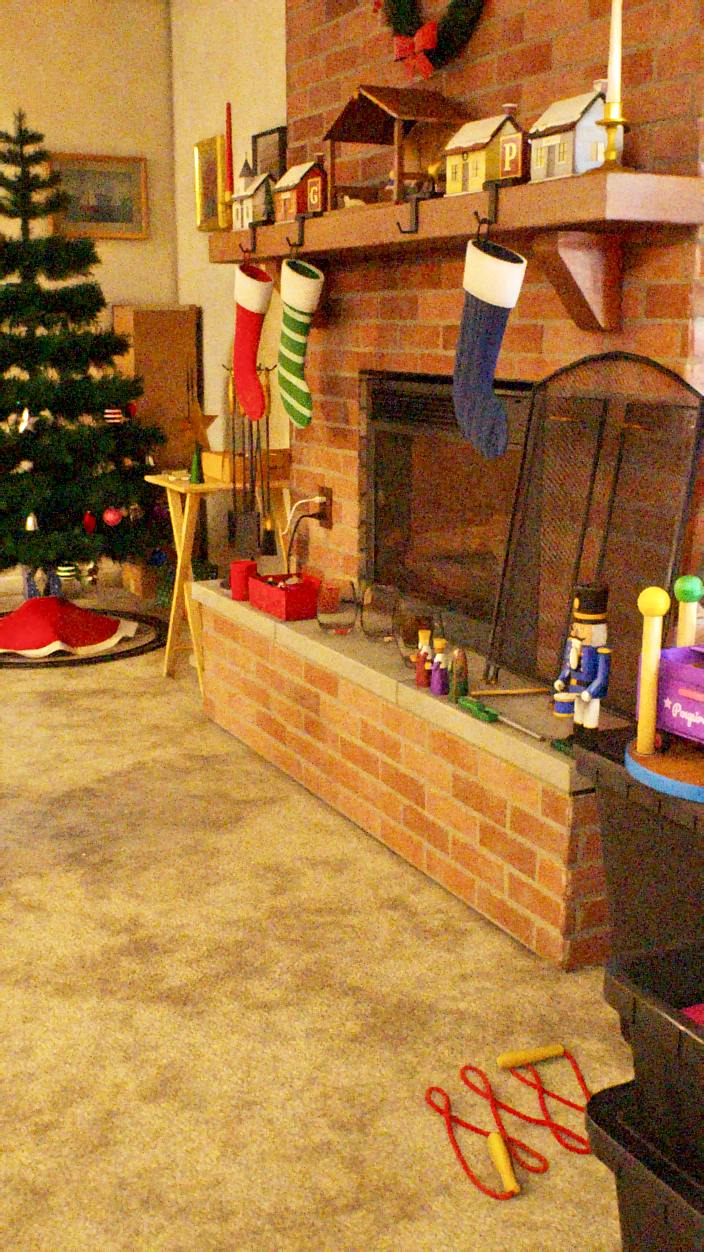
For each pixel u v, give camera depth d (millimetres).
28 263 4620
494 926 2580
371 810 3028
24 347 4600
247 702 3650
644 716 1940
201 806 3214
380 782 2976
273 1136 1909
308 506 3789
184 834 3038
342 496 3587
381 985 2344
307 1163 1847
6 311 4516
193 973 2387
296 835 3032
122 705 4062
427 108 2795
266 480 4125
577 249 2393
